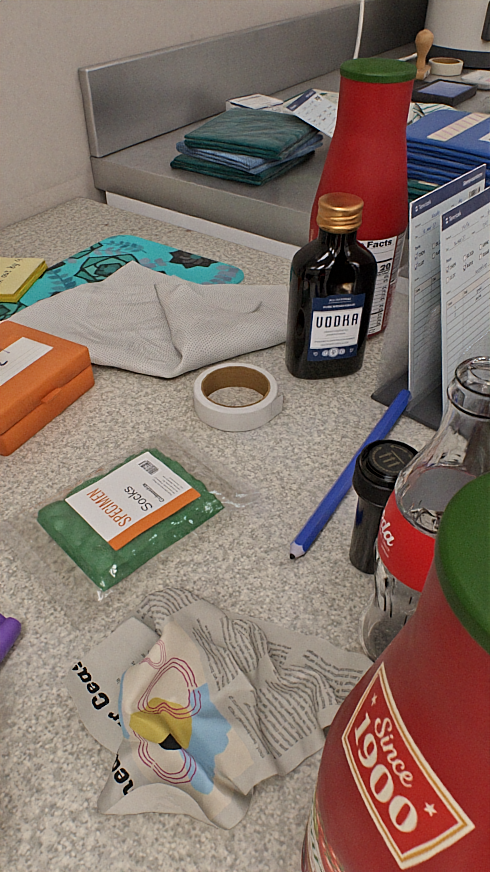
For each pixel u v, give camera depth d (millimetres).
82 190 815
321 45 1124
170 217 782
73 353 471
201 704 297
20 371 453
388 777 151
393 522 262
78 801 273
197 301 563
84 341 525
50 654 325
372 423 469
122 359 507
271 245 719
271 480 423
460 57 1215
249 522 394
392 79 428
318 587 358
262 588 357
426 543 249
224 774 275
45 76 708
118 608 346
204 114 932
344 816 172
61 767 284
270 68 1025
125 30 776
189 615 313
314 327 473
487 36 1162
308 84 1112
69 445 447
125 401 486
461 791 133
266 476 425
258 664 309
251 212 709
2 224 734
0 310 584
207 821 259
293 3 1036
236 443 450
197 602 319
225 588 357
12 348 475
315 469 431
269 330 534
